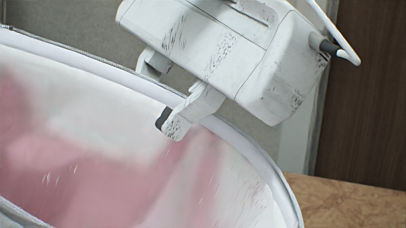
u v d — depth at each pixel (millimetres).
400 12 1911
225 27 612
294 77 569
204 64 604
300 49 566
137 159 666
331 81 2028
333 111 2064
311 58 574
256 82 560
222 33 607
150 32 661
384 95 2016
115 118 657
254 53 577
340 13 1944
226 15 617
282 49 557
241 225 609
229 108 1991
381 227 1516
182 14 646
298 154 1991
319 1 1806
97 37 1977
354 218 1536
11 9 1990
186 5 653
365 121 2058
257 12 590
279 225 560
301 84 575
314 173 2156
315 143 2077
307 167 2026
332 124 2081
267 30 583
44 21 1987
